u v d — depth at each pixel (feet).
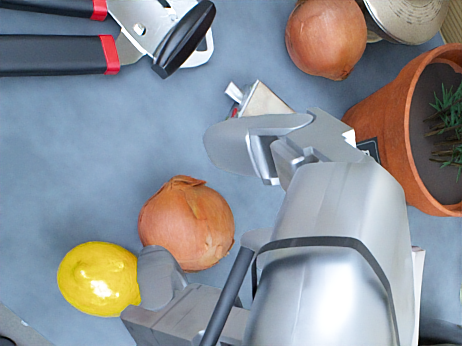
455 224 2.173
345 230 0.465
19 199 1.220
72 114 1.265
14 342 3.679
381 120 1.477
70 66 1.195
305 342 0.428
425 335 1.954
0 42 1.108
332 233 0.466
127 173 1.359
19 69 1.140
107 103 1.309
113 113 1.321
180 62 1.314
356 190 0.498
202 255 1.286
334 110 1.732
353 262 0.449
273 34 1.564
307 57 1.474
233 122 0.722
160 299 0.587
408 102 1.358
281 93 1.604
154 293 0.598
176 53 1.290
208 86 1.462
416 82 1.370
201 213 1.249
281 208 0.516
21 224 1.228
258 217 1.608
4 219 1.206
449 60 1.542
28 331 3.723
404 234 0.556
